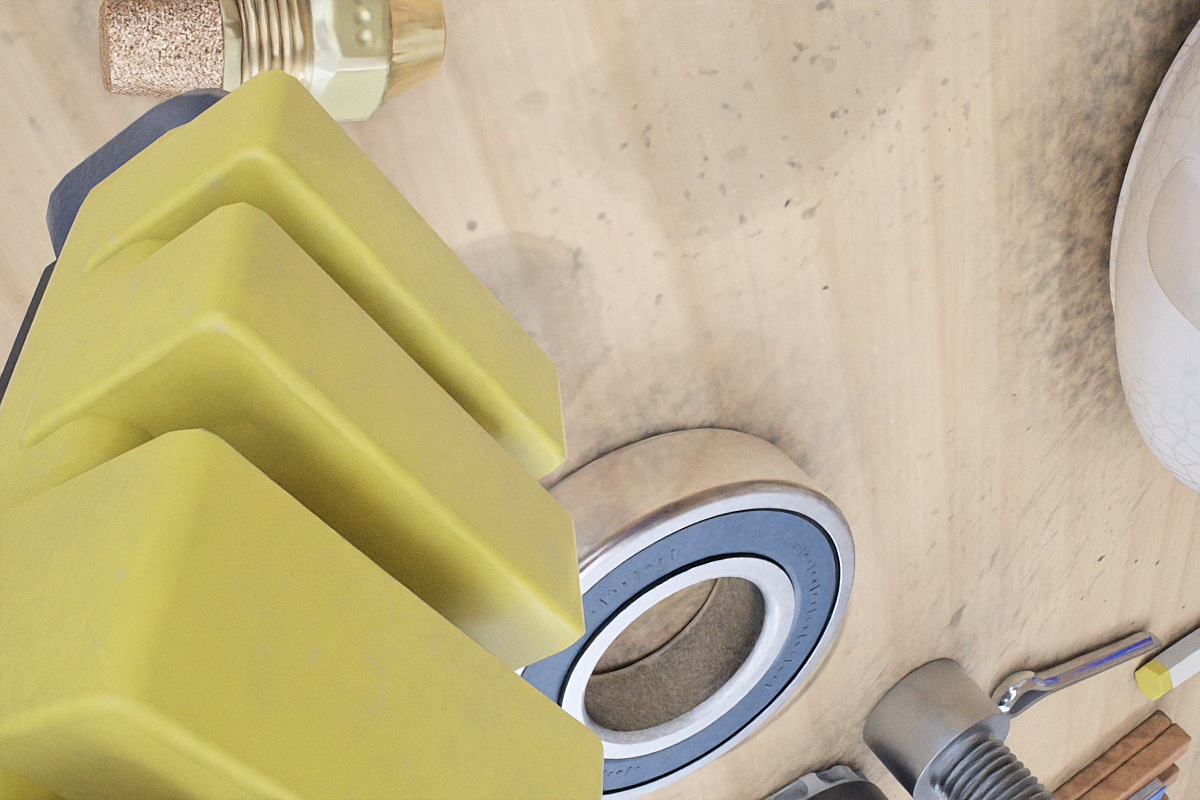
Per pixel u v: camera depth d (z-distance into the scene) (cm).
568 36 14.1
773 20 15.5
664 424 18.8
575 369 17.2
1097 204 21.4
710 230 17.0
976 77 17.9
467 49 13.6
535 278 15.9
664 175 16.0
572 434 17.9
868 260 19.0
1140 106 20.4
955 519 25.0
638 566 17.6
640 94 15.1
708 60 15.3
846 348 20.0
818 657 21.7
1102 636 33.4
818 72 16.3
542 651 5.2
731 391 19.1
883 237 18.9
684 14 14.7
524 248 15.6
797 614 20.6
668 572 18.1
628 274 16.7
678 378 18.3
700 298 17.6
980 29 17.4
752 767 26.7
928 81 17.5
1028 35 18.0
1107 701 37.0
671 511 17.3
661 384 18.2
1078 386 24.6
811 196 17.6
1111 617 32.9
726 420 19.4
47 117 11.6
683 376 18.4
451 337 5.4
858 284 19.2
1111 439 26.7
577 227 15.8
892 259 19.3
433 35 11.6
